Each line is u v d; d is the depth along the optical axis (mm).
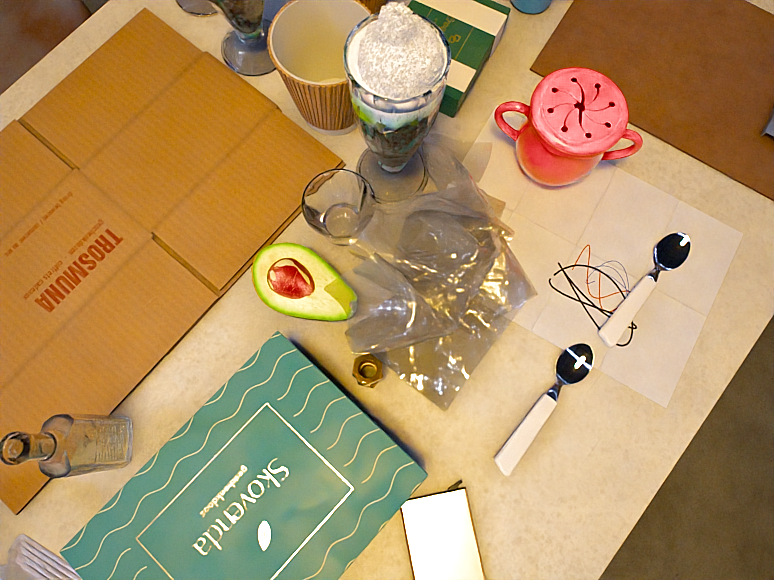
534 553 483
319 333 529
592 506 493
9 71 861
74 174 560
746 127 588
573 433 509
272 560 429
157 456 447
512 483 498
